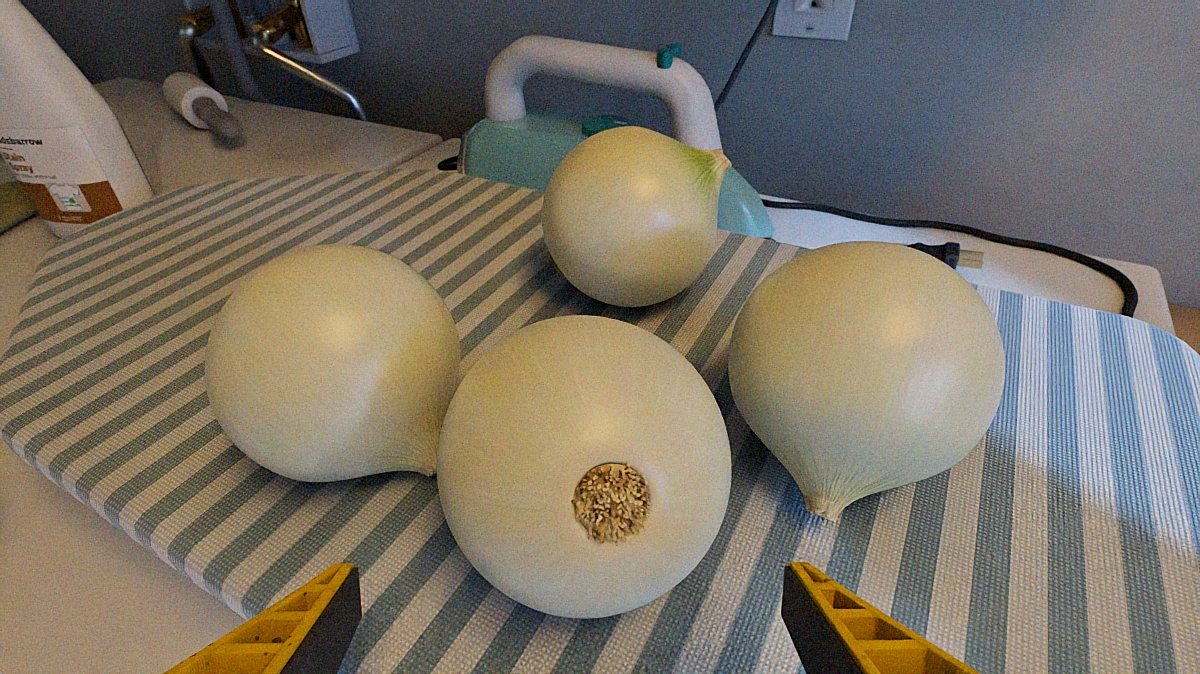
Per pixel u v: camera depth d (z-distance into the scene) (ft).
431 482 0.768
